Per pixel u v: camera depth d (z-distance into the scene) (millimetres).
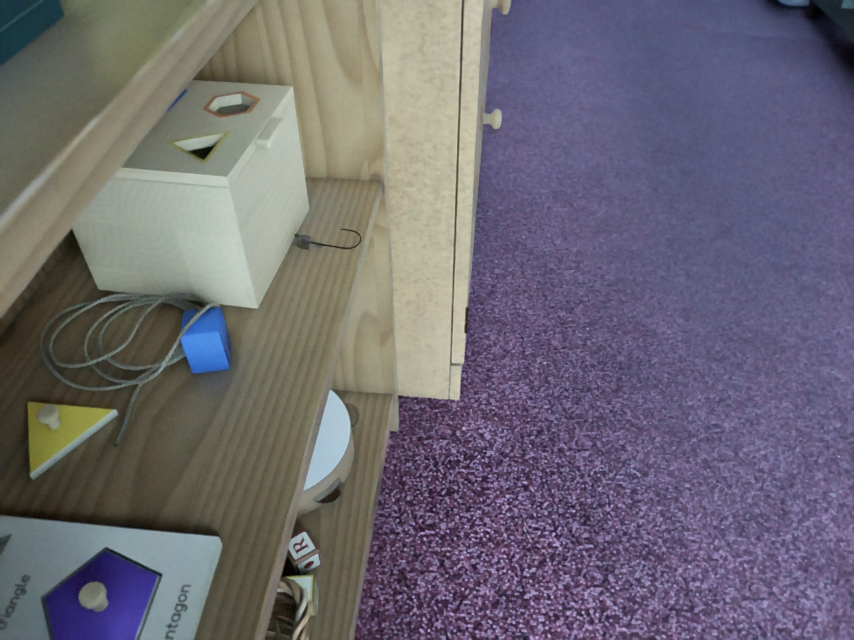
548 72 1940
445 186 795
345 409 877
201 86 589
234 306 573
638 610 821
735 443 1001
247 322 559
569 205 1451
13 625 367
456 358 1000
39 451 458
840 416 1036
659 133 1682
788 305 1221
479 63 691
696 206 1450
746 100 1822
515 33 2156
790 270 1294
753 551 875
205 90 583
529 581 849
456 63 691
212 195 495
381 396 955
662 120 1732
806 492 939
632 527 903
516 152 1611
